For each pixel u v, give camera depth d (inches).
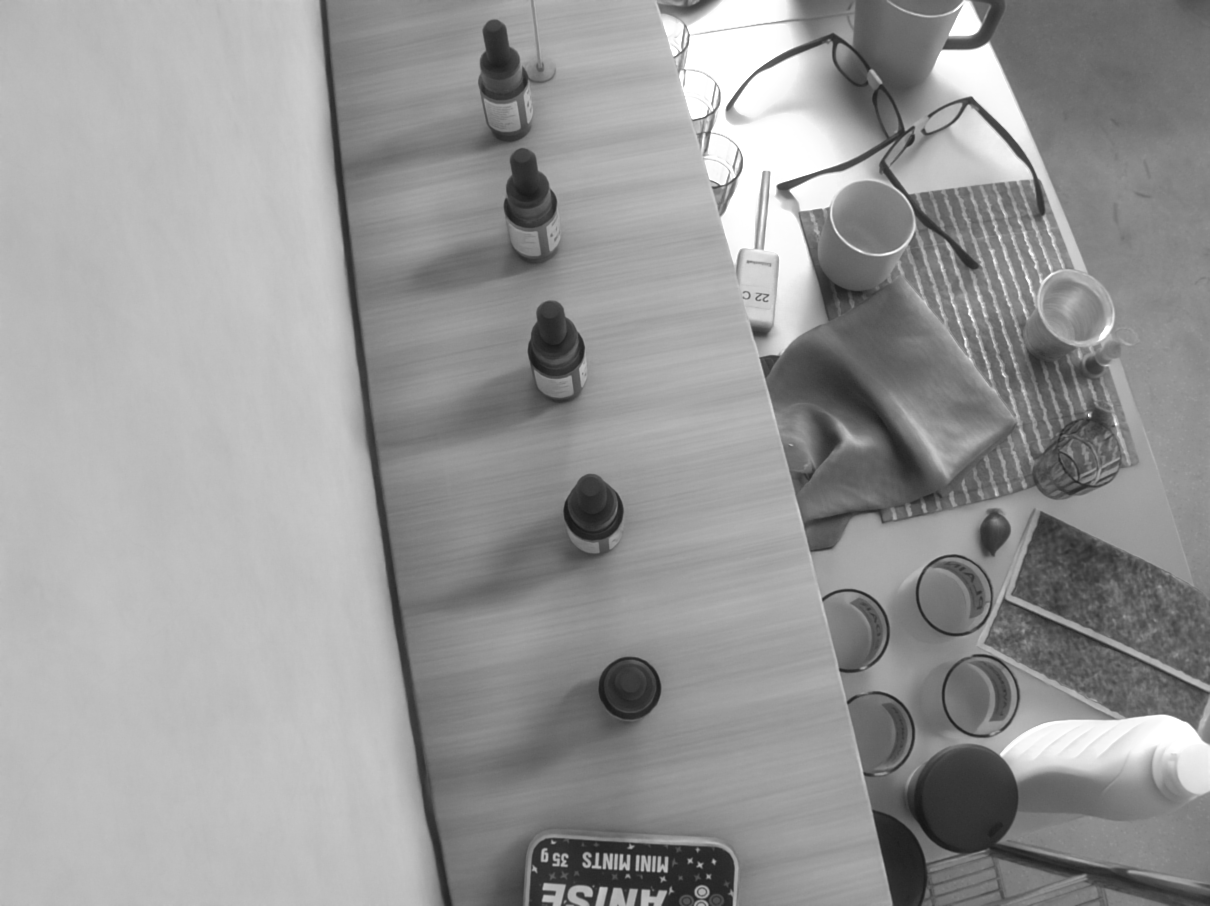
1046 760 29.53
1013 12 85.89
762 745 17.68
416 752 17.97
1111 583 35.30
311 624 13.05
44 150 7.50
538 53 21.27
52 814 5.85
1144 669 34.42
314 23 21.69
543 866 16.36
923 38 38.29
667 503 19.01
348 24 22.50
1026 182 40.29
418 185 21.13
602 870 16.33
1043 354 37.48
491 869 17.14
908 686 34.65
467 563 18.76
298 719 11.57
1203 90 83.39
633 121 21.49
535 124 21.51
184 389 10.02
